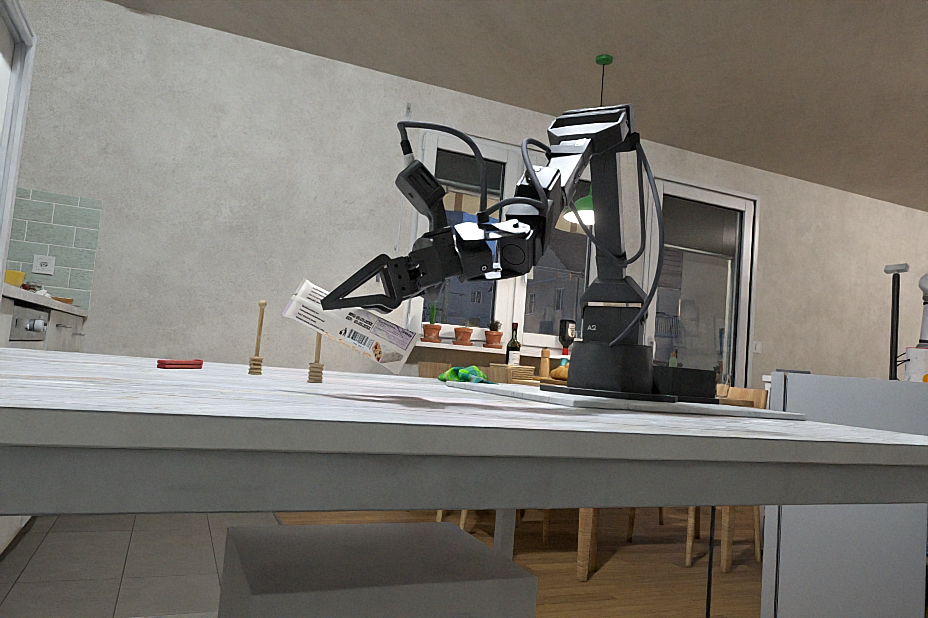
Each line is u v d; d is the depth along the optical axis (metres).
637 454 0.498
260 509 0.396
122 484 0.367
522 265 0.712
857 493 0.609
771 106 3.920
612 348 0.999
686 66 3.511
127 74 3.356
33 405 0.353
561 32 3.267
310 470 0.409
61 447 0.356
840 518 2.142
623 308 1.040
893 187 5.228
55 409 0.348
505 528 1.658
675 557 3.037
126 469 0.368
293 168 3.667
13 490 0.346
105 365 0.882
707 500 0.537
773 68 3.454
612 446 0.489
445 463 0.445
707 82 3.677
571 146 0.853
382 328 0.640
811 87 3.634
